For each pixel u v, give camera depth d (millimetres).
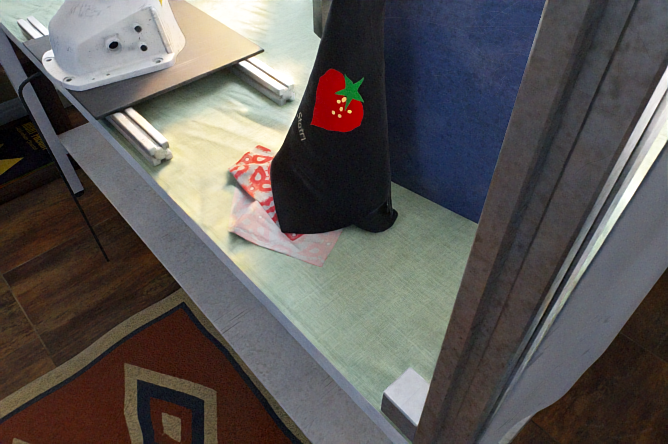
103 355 1351
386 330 507
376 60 477
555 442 1198
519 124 183
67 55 740
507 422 353
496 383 280
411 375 435
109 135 744
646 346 1371
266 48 910
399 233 597
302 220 599
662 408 1253
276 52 900
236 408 1250
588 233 214
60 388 1288
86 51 739
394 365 481
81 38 727
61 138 1645
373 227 586
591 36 156
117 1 729
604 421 1232
